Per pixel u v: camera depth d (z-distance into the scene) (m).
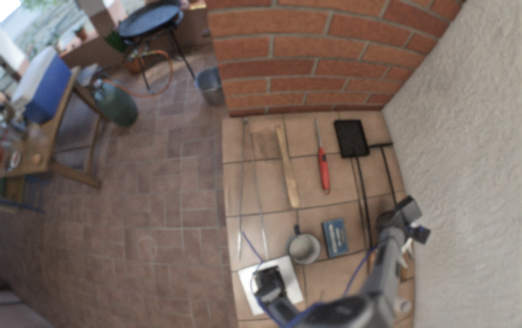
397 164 0.653
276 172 0.634
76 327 0.914
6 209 0.792
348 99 0.650
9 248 1.009
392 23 0.336
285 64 0.481
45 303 0.908
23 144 0.804
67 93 0.969
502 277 0.158
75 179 1.156
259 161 0.645
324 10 0.327
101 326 0.999
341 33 0.382
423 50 0.397
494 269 0.193
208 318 1.168
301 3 0.310
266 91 0.587
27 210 1.286
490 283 0.190
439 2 0.234
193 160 1.586
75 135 1.650
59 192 1.419
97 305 1.080
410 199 0.389
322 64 0.484
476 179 0.305
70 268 1.164
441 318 0.319
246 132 0.679
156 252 1.326
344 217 0.589
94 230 1.335
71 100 1.830
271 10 0.325
